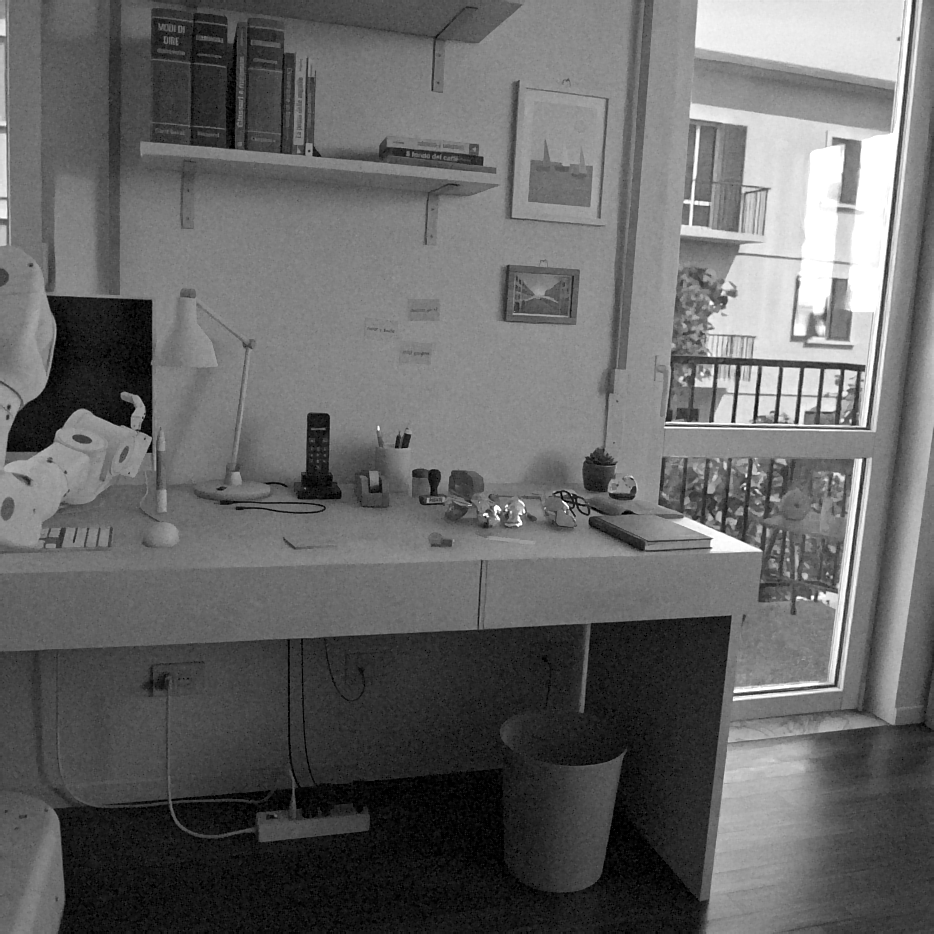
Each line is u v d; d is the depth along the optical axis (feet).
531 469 7.584
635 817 7.106
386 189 6.858
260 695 7.257
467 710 7.799
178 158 5.835
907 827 7.256
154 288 6.514
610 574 5.393
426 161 6.271
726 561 5.609
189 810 7.017
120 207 6.357
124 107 6.253
